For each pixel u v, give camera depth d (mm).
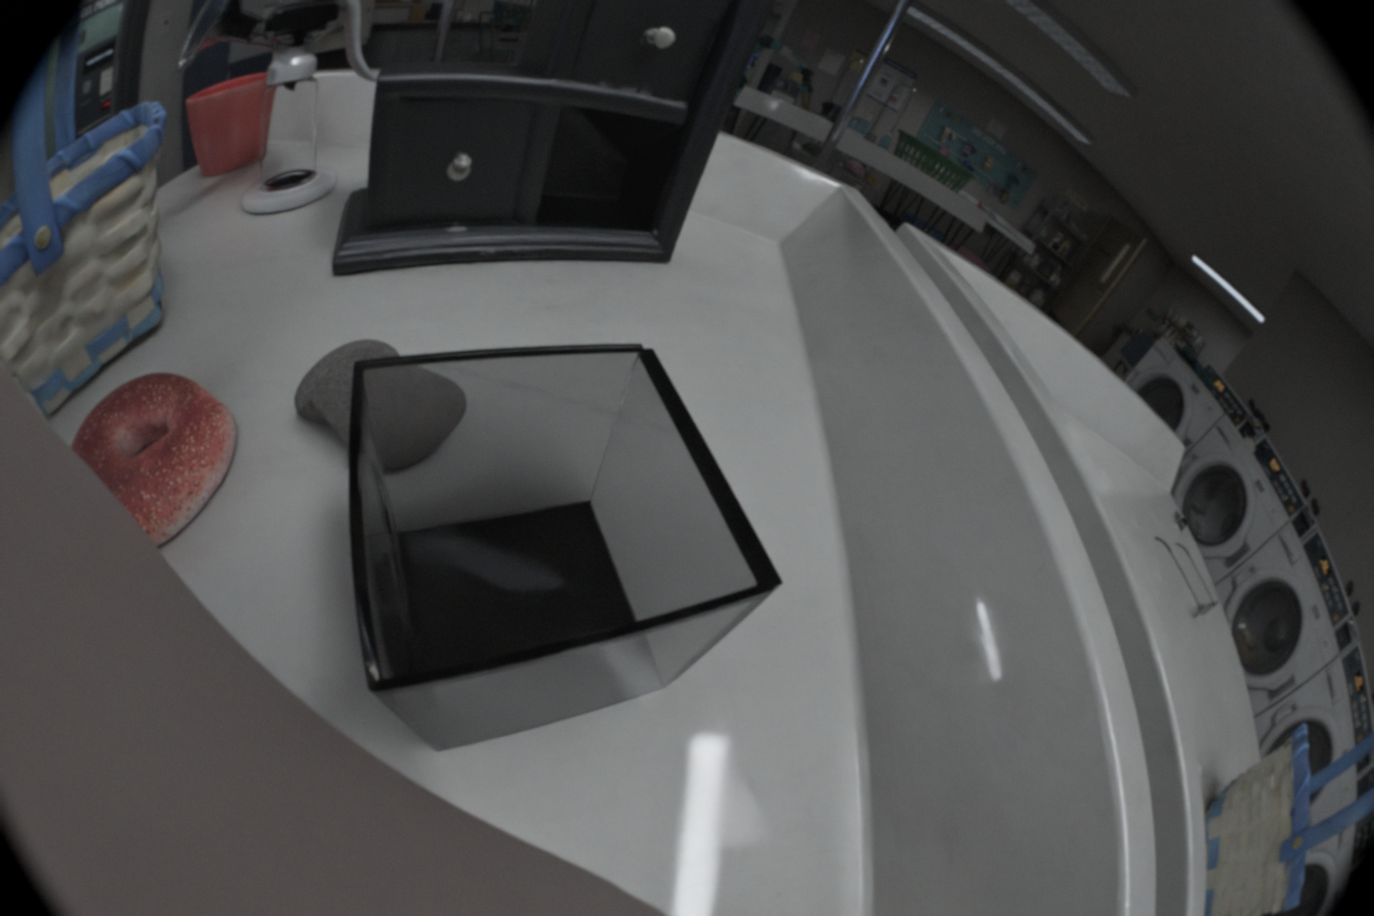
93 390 107
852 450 244
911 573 184
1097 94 1932
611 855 111
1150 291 4891
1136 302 5114
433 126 195
